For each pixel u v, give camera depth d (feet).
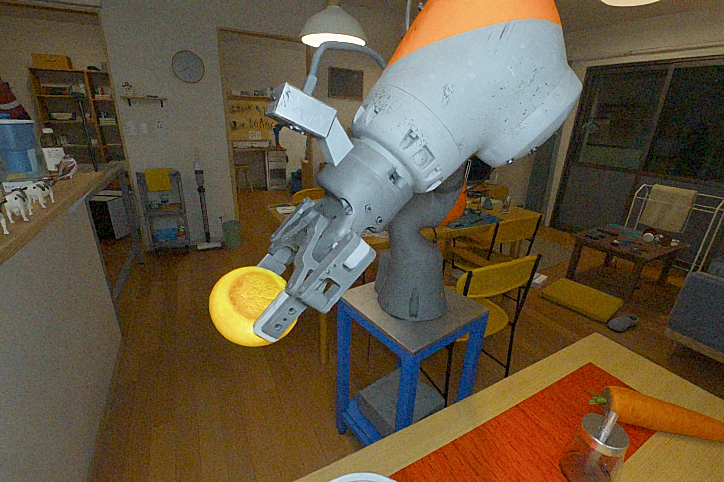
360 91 11.719
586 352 2.477
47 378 3.122
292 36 10.089
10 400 2.504
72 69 13.440
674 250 8.196
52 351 3.309
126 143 8.980
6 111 6.209
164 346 6.027
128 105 8.720
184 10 8.609
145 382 5.192
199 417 4.639
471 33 0.746
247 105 17.961
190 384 5.206
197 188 10.030
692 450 1.710
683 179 10.148
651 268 10.420
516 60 0.747
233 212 11.030
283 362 5.785
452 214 3.065
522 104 0.800
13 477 2.370
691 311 5.756
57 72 13.891
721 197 8.539
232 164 10.848
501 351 6.296
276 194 18.164
